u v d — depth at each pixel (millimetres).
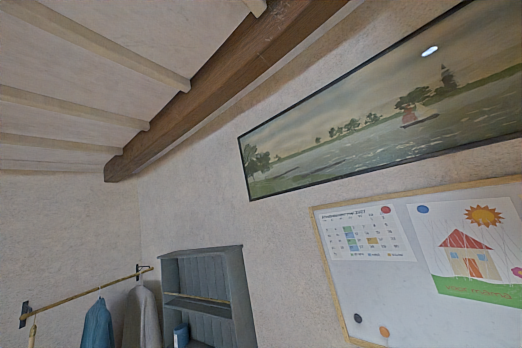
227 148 1417
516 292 625
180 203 1808
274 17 795
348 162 881
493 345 653
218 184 1472
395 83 791
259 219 1211
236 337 1106
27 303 1679
